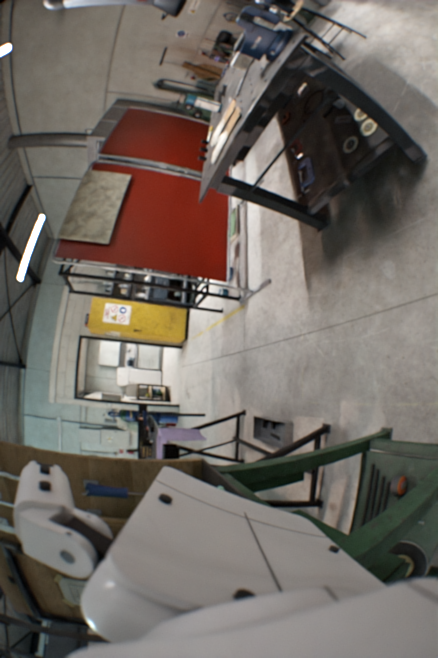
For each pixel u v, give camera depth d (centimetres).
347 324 122.9
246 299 247.1
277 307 192.1
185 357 472.7
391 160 88.3
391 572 22.9
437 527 38.7
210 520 6.0
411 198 81.5
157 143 225.6
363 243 113.7
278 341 185.7
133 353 782.2
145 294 460.3
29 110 229.7
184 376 464.9
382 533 21.1
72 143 336.4
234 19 129.3
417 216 80.0
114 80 235.0
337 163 104.8
